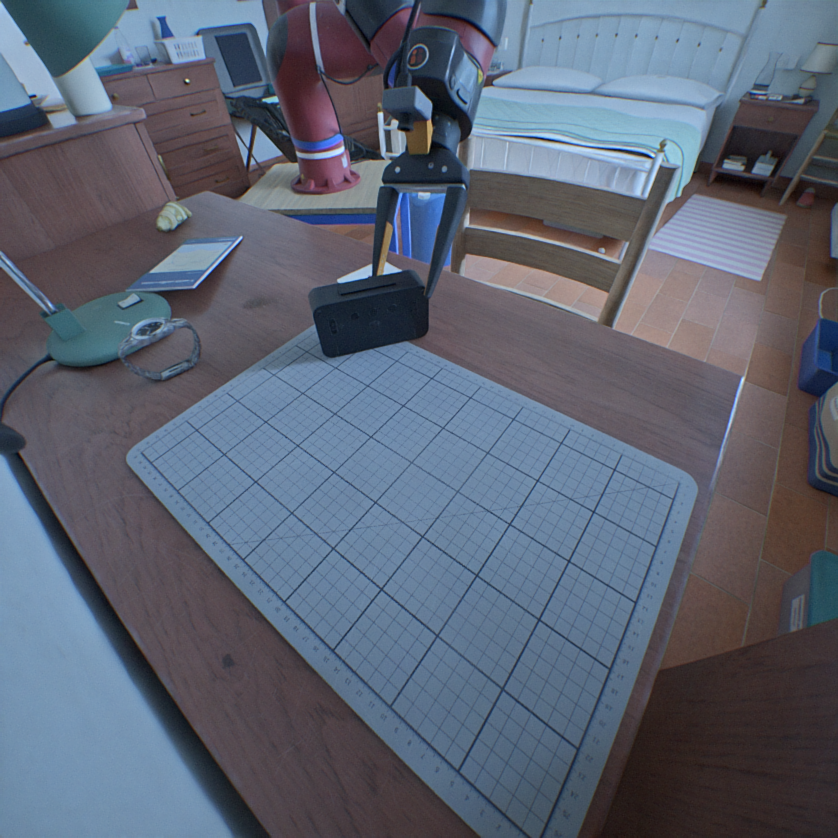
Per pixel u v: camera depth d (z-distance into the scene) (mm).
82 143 695
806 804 136
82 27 322
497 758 206
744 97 2366
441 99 370
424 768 204
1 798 114
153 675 280
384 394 400
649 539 286
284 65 822
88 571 337
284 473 339
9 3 301
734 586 938
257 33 2752
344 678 235
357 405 391
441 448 351
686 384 398
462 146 631
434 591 268
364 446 356
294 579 277
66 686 189
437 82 348
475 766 204
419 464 341
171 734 234
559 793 195
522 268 2035
